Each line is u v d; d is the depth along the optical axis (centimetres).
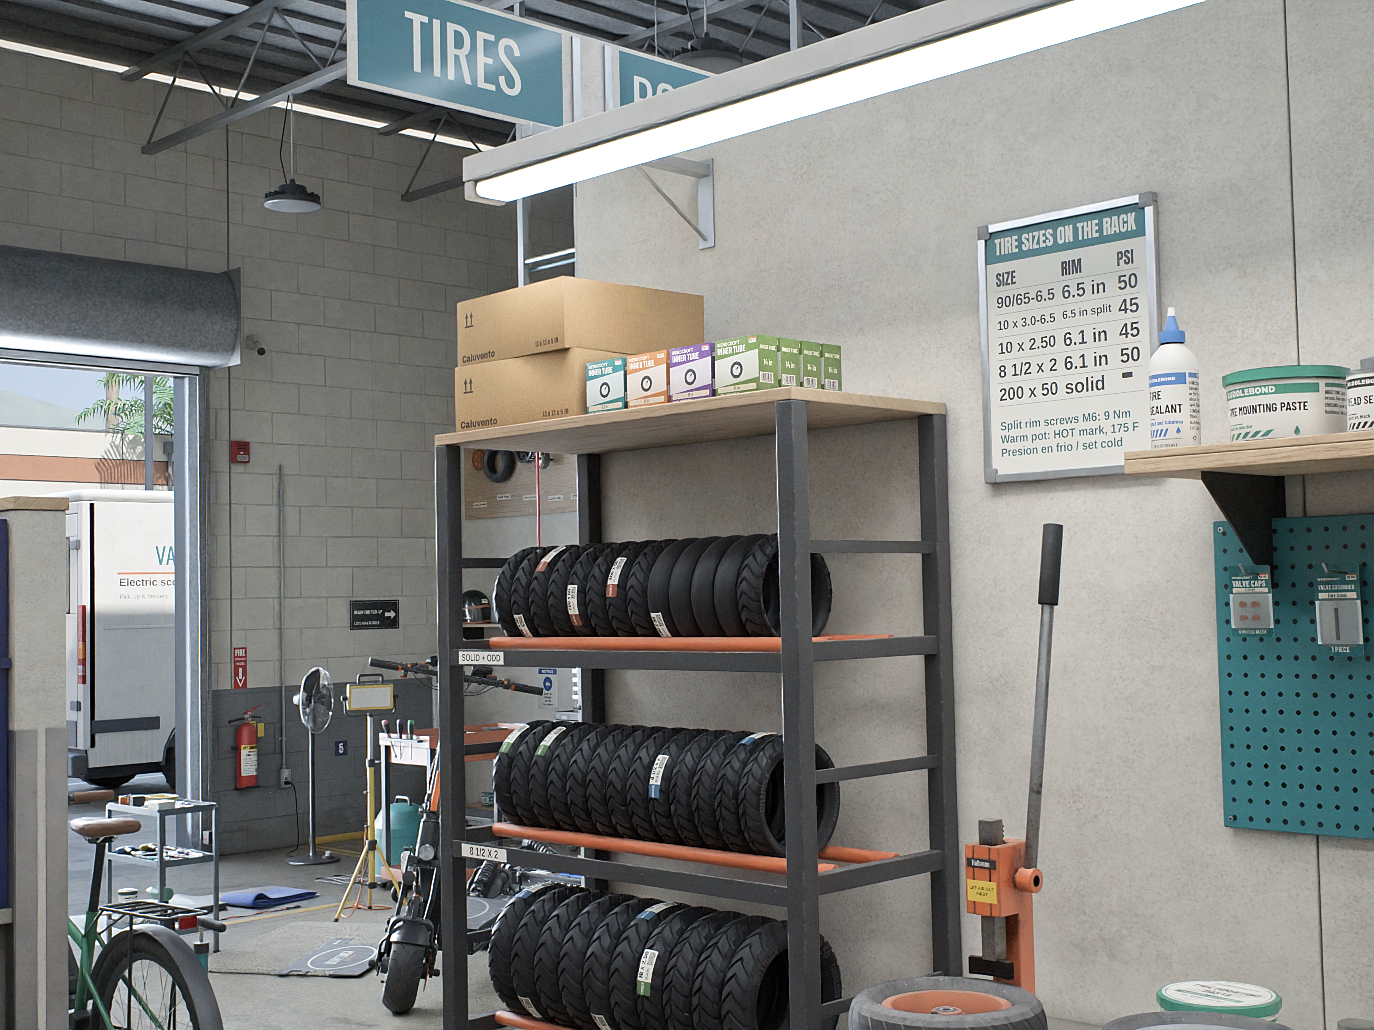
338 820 1133.9
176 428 1080.9
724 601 275.5
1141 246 255.5
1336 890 233.4
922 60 232.2
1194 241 250.5
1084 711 262.2
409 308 1195.9
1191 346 250.5
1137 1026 200.8
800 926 250.9
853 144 297.4
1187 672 249.9
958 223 281.0
